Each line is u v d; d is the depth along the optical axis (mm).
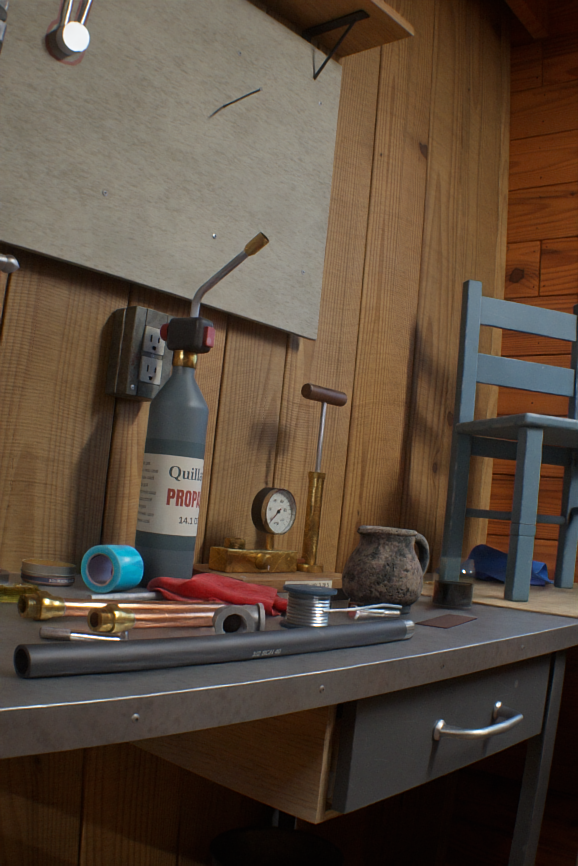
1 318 935
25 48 894
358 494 1462
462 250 1736
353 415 1447
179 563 965
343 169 1416
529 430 1224
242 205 1182
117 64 1000
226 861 1160
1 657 506
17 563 950
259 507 1134
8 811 927
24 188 908
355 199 1444
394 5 1542
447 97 1694
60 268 989
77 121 959
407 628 762
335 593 789
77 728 428
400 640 764
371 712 677
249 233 1194
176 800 1140
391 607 942
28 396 960
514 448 1498
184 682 511
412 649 719
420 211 1608
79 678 484
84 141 968
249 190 1192
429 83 1639
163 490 964
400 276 1554
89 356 1027
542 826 1632
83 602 686
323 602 782
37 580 864
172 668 548
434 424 1653
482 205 1808
